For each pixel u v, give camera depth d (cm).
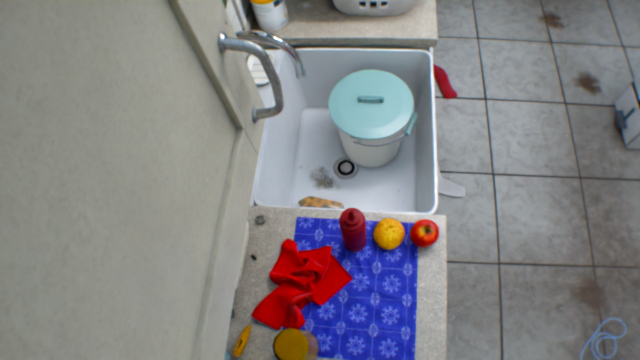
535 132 204.3
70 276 20.7
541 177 193.7
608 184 187.9
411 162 143.9
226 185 43.4
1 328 16.3
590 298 166.5
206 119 38.0
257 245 100.0
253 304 93.9
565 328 162.8
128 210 26.2
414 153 145.2
